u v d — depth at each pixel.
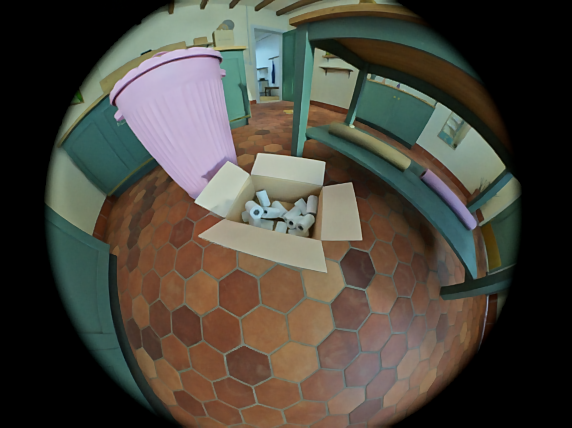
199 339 0.232
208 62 0.172
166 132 0.240
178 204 0.557
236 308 0.313
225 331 0.265
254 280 0.369
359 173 0.706
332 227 0.304
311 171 0.424
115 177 0.509
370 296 0.320
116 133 0.333
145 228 0.461
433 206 0.309
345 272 0.379
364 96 1.240
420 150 1.216
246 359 0.214
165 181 0.690
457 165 0.705
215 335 0.251
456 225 0.247
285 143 0.922
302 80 0.345
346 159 0.800
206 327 0.263
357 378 0.143
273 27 0.908
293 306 0.323
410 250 0.399
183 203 0.560
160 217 0.506
